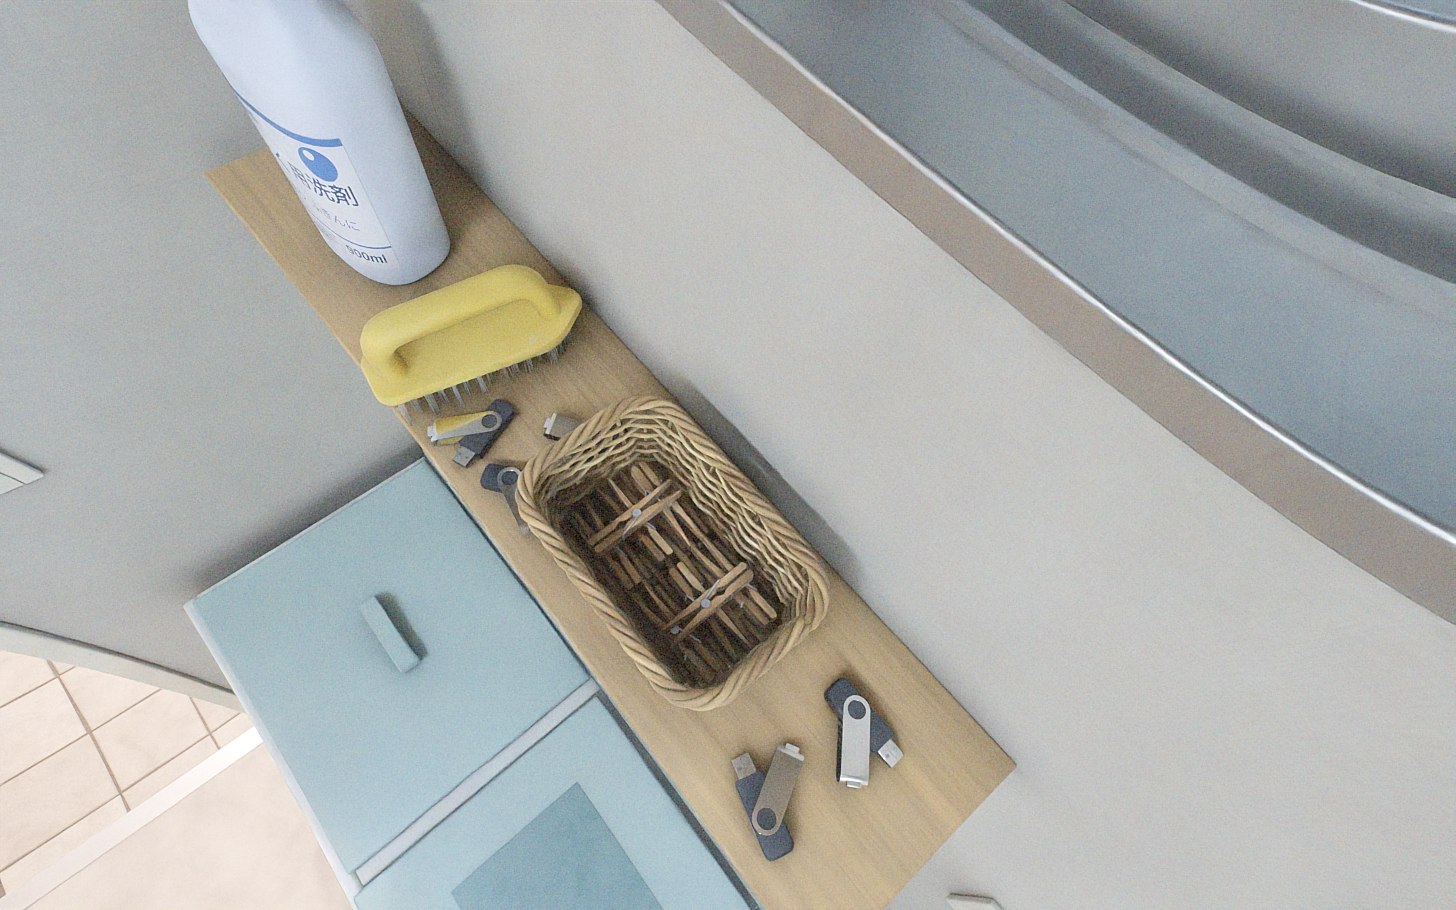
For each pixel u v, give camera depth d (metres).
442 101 0.647
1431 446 0.227
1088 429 0.289
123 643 1.143
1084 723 0.411
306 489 1.142
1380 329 0.243
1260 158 0.272
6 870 1.741
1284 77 0.259
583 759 0.998
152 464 0.940
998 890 0.681
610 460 0.557
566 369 0.620
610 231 0.527
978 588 0.415
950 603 0.449
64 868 1.734
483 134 0.615
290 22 0.480
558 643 1.066
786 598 0.534
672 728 0.504
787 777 0.483
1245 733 0.323
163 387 0.873
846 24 0.299
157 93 0.681
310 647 1.055
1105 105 0.275
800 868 0.473
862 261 0.334
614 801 0.979
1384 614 0.249
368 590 1.090
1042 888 0.596
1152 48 0.279
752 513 0.571
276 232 0.667
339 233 0.605
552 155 0.532
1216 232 0.259
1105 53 0.294
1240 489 0.256
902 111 0.280
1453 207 0.260
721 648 0.521
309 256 0.658
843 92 0.283
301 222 0.673
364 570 1.102
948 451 0.364
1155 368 0.244
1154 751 0.378
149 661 1.209
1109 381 0.260
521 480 0.501
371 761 0.997
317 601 1.082
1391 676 0.261
